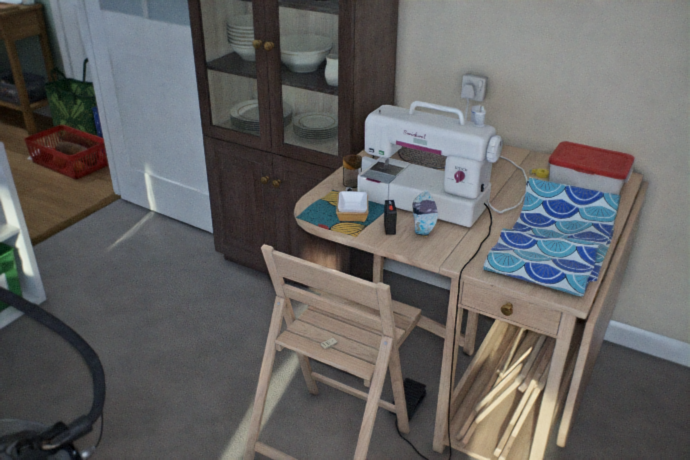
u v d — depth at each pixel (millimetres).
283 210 2797
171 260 3197
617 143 2365
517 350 2494
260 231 2931
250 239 2981
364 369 1932
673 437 2301
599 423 2352
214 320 2816
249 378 2525
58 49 4375
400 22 2564
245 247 3030
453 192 2005
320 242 2777
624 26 2183
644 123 2289
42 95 4510
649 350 2656
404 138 2020
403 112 2063
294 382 2509
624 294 2616
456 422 2263
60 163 3904
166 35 2951
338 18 2266
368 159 2289
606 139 2378
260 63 2510
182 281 3053
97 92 3444
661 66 2183
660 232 2434
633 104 2279
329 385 2332
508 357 2455
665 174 2332
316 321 2116
